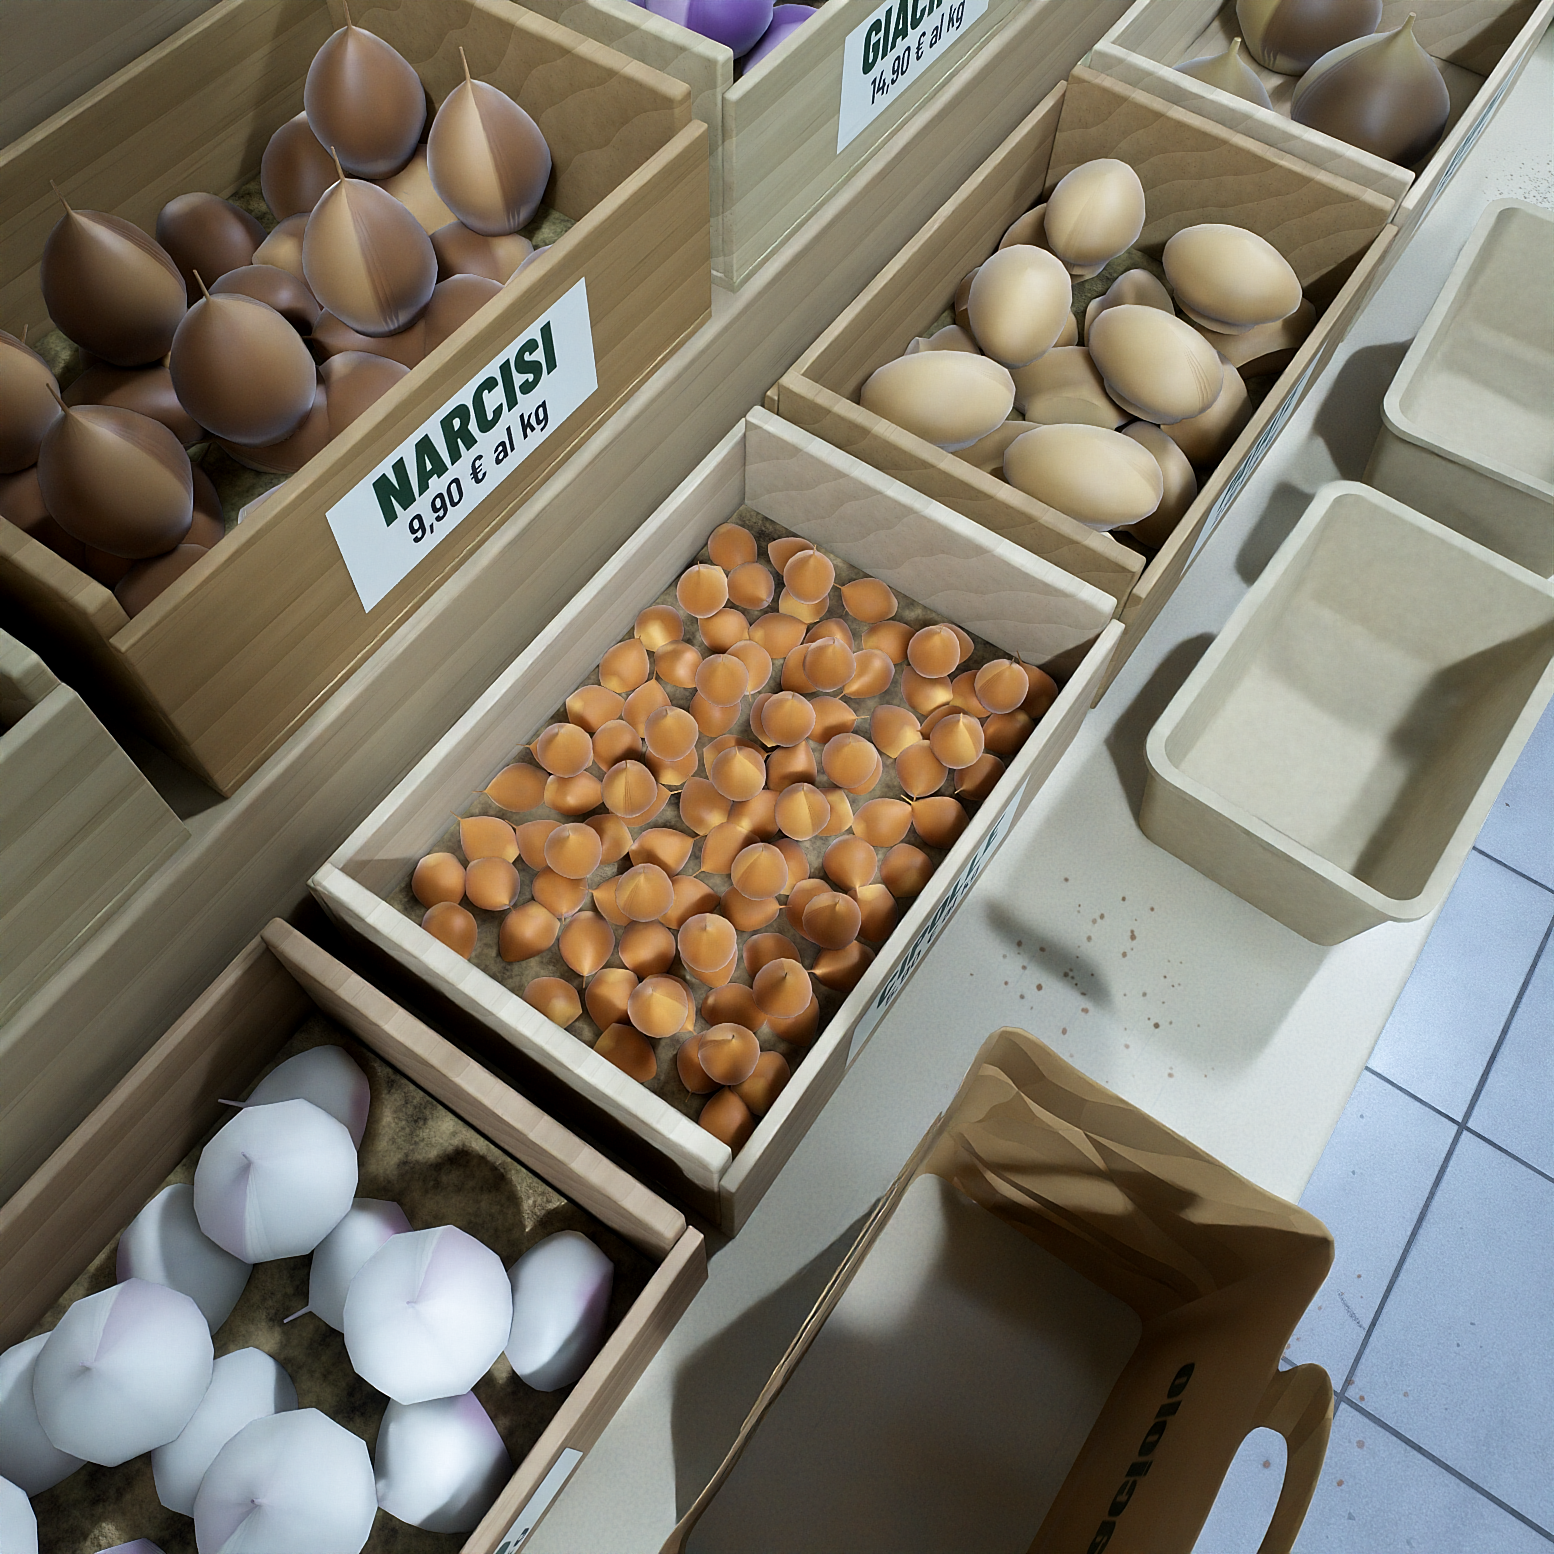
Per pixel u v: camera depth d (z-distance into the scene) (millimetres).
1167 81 661
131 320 427
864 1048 528
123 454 382
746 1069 453
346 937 500
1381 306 725
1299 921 538
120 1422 389
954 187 659
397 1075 493
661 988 457
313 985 455
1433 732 597
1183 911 558
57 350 481
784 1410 467
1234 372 637
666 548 556
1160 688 609
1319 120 729
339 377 450
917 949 495
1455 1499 1190
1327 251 651
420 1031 428
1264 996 541
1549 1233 1299
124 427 383
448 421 419
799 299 577
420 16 486
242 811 428
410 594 453
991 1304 485
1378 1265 1282
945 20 564
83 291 418
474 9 467
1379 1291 1271
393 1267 408
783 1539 449
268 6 493
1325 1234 335
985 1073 394
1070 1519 422
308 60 520
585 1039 481
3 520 357
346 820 486
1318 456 675
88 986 408
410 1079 502
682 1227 407
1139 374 592
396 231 430
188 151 496
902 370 581
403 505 423
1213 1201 363
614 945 498
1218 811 501
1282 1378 311
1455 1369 1240
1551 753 1550
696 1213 497
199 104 490
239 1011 460
